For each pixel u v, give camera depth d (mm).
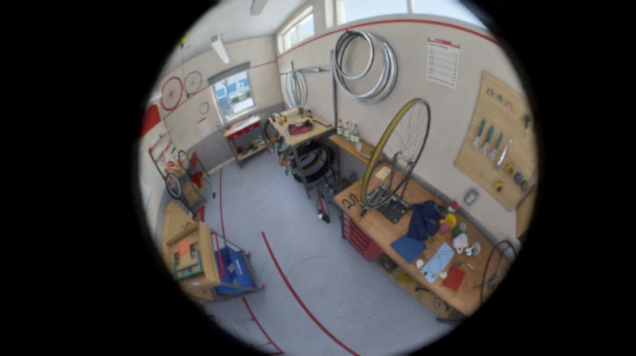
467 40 248
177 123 1385
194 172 2186
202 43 717
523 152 197
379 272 1209
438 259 547
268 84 2634
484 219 543
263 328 524
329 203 2005
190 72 1096
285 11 983
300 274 1222
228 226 1610
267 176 2485
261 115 2941
